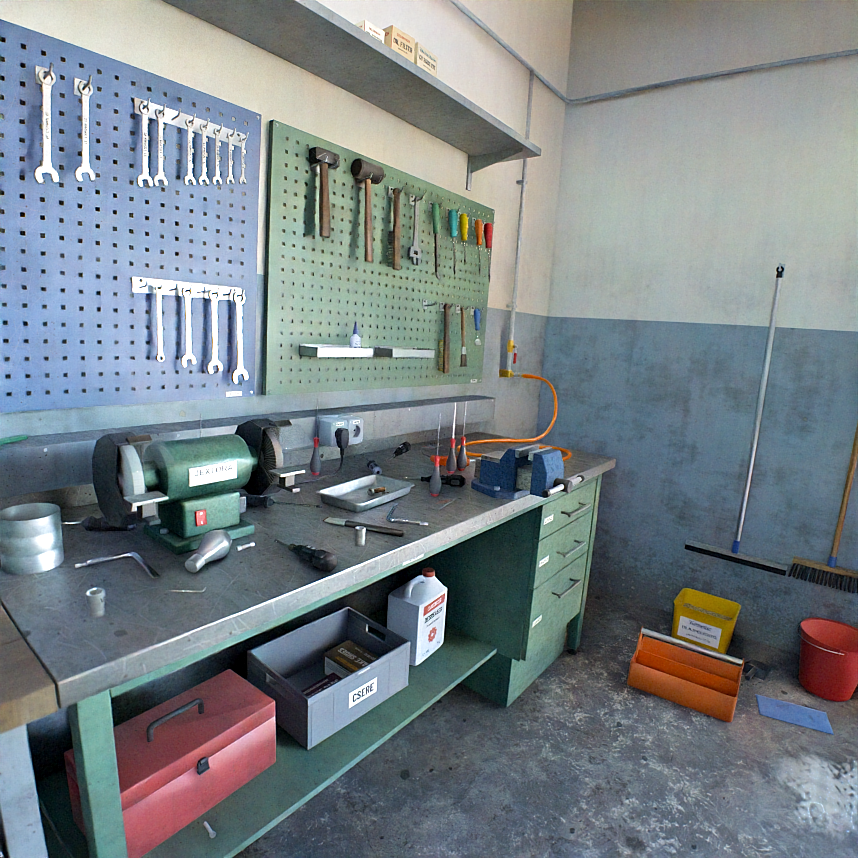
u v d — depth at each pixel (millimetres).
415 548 1178
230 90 1379
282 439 1557
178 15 1238
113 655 694
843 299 2151
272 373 1611
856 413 2160
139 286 1264
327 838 1368
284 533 1168
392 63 1466
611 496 2877
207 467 1051
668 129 2515
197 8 1221
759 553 2444
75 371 1183
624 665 2246
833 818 1474
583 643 2405
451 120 1853
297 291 1635
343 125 1694
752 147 2301
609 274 2772
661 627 2579
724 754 1742
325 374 1776
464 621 2031
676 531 2677
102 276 1196
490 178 2380
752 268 2356
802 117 2168
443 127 1923
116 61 1136
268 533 1161
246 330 1518
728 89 2332
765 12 2200
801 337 2263
